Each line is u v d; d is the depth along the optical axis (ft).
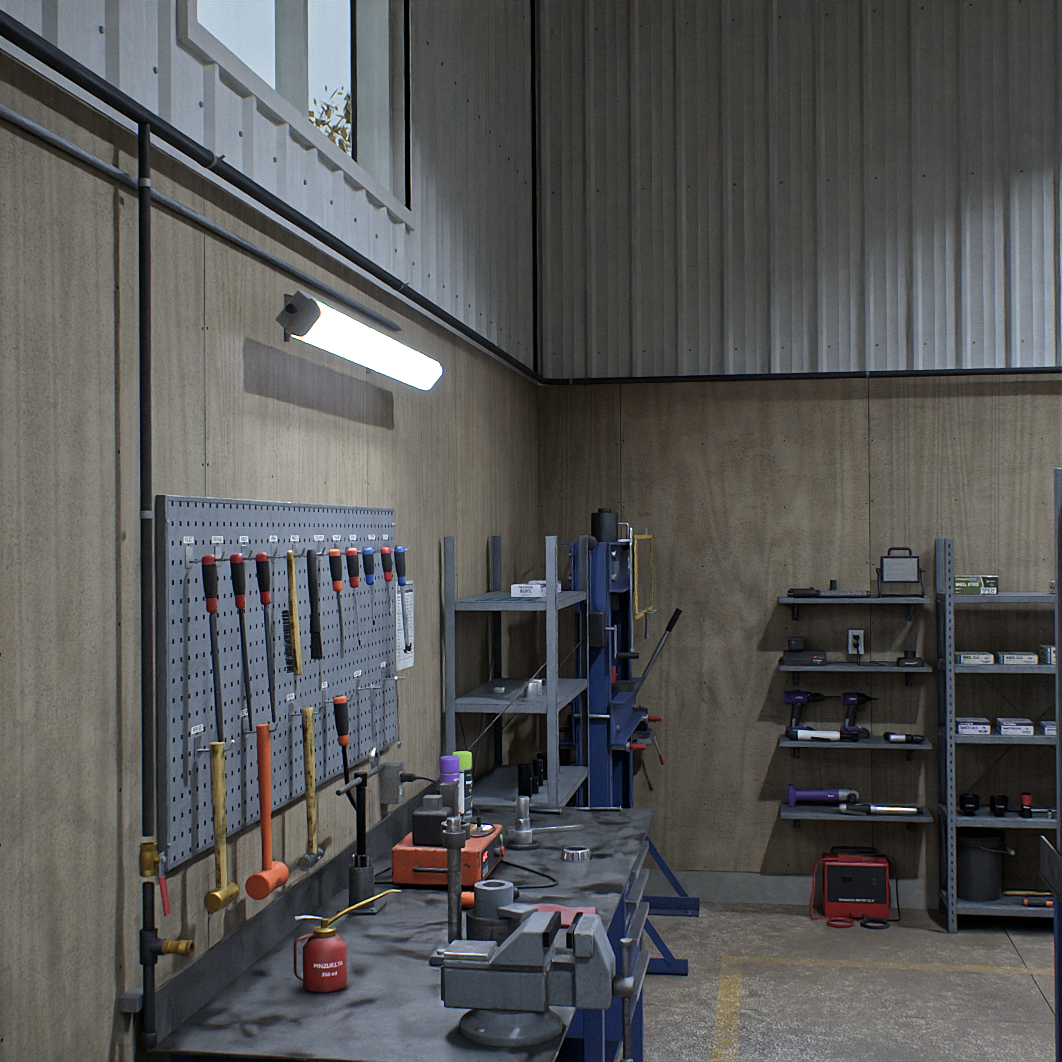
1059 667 12.214
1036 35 22.710
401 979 9.950
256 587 10.573
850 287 23.158
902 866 22.932
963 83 22.829
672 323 23.631
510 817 15.584
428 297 16.569
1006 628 22.687
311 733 11.247
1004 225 22.777
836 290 23.200
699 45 23.577
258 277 10.855
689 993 18.775
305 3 12.644
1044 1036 17.089
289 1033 8.890
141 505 8.495
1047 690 22.581
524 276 23.099
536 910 10.410
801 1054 16.560
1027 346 22.712
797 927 21.861
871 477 23.037
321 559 12.094
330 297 12.641
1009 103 22.713
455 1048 8.610
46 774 7.617
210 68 10.011
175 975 9.009
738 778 23.362
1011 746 22.579
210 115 10.008
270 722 10.845
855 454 23.079
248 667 9.798
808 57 23.289
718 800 23.413
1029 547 22.635
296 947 9.712
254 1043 8.720
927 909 22.842
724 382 23.426
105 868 8.283
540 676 23.903
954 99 22.911
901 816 22.055
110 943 8.338
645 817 15.530
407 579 15.250
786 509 23.254
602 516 21.199
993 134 22.804
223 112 10.333
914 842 22.904
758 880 23.306
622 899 14.117
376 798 13.983
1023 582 22.648
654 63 23.697
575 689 18.143
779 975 19.508
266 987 9.796
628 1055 8.808
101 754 8.245
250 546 10.457
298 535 11.520
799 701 22.820
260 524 10.667
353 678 13.015
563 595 18.081
